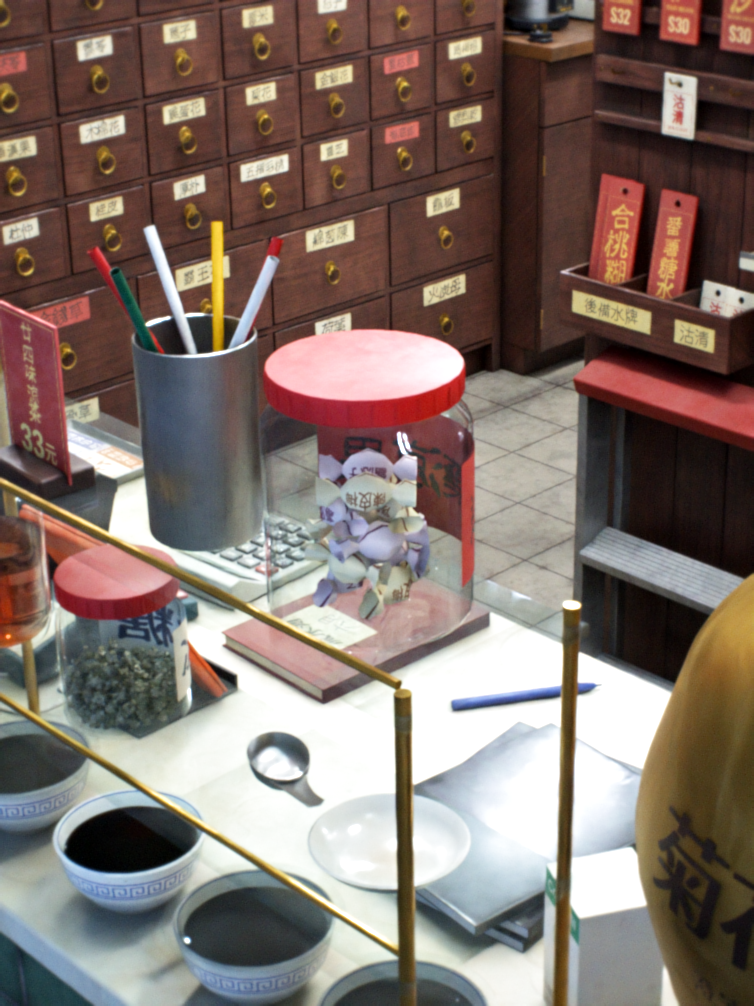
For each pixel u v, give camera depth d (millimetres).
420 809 1179
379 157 4360
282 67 4073
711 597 2801
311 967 1269
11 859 1460
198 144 3971
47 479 1223
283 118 4117
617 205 2810
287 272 4263
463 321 4740
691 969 920
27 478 1229
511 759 1526
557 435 4501
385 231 4452
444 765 1570
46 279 3799
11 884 1430
